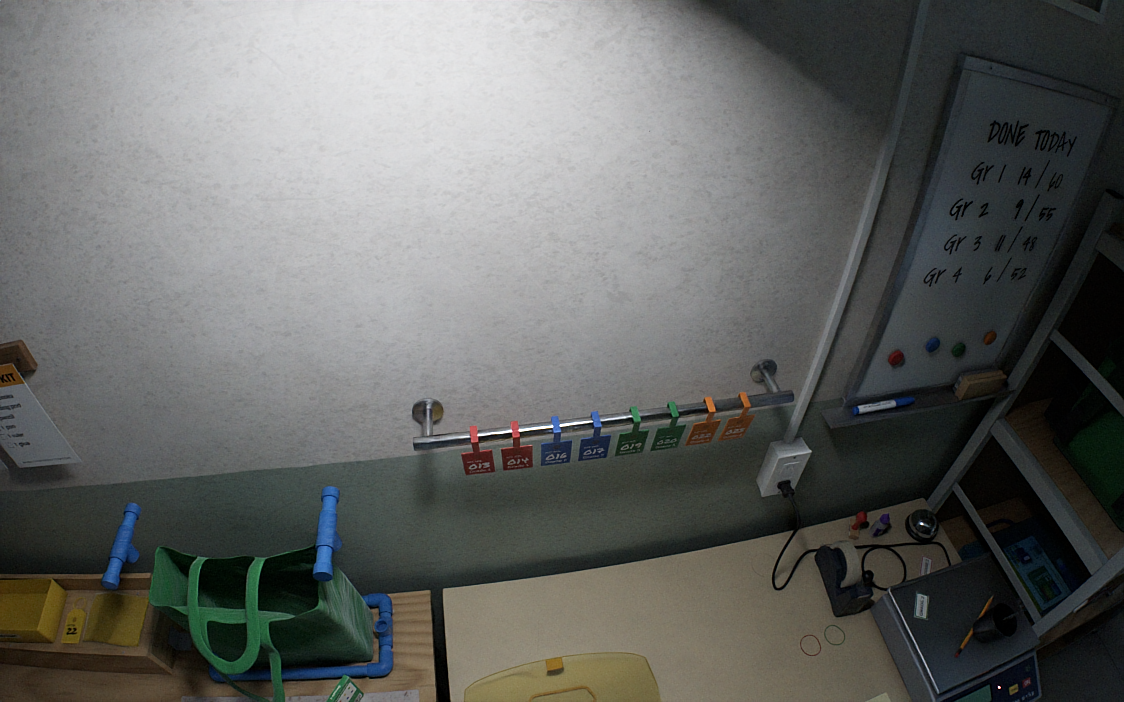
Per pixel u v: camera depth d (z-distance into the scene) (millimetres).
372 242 633
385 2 461
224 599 979
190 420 759
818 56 554
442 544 1067
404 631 1051
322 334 704
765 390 919
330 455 855
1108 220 702
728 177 648
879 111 607
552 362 802
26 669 880
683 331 803
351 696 906
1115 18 513
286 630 862
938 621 920
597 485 1015
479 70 524
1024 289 849
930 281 798
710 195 662
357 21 468
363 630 991
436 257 661
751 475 1083
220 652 902
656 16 510
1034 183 692
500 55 517
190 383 715
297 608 1033
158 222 556
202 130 502
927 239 740
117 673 918
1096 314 902
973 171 666
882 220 721
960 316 865
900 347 890
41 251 535
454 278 685
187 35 435
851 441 1074
